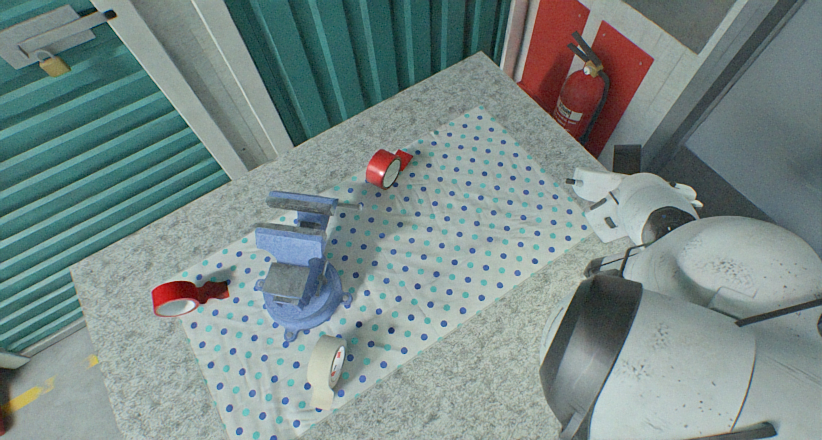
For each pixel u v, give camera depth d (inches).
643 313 10.19
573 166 43.39
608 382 9.91
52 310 60.87
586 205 41.37
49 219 49.83
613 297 10.51
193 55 45.21
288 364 35.54
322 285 36.24
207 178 59.03
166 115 48.37
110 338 36.97
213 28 42.91
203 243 40.77
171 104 47.22
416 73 66.79
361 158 44.57
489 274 38.52
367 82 62.88
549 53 71.97
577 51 59.45
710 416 8.89
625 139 68.07
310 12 48.98
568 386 10.44
